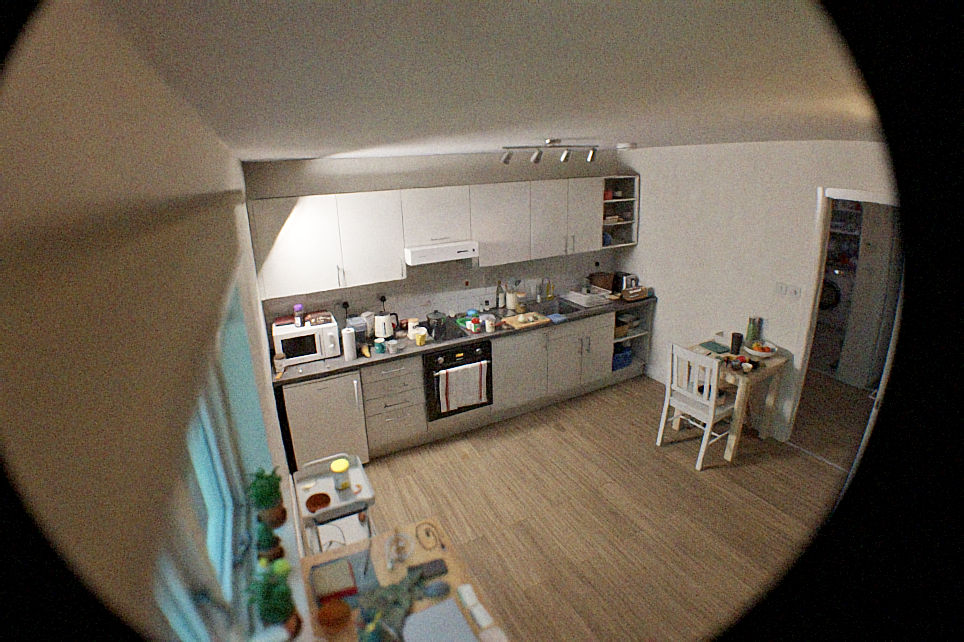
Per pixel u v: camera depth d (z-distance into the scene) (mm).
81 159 284
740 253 3211
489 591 2080
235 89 697
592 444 3269
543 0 398
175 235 337
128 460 252
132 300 317
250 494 1646
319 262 3033
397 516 2665
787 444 2924
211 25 400
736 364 2777
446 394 3219
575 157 4121
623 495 2688
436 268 3760
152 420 316
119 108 380
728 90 881
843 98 849
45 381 172
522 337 3534
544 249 3778
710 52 576
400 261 3270
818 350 4385
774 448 2911
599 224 3971
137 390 296
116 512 215
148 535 252
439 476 3034
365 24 446
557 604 1963
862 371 3414
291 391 2843
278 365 2877
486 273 3971
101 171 323
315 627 1268
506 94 922
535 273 4190
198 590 811
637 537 2328
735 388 3078
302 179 3191
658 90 902
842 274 4801
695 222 3573
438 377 3242
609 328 3915
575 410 3772
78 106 281
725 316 3403
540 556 2279
